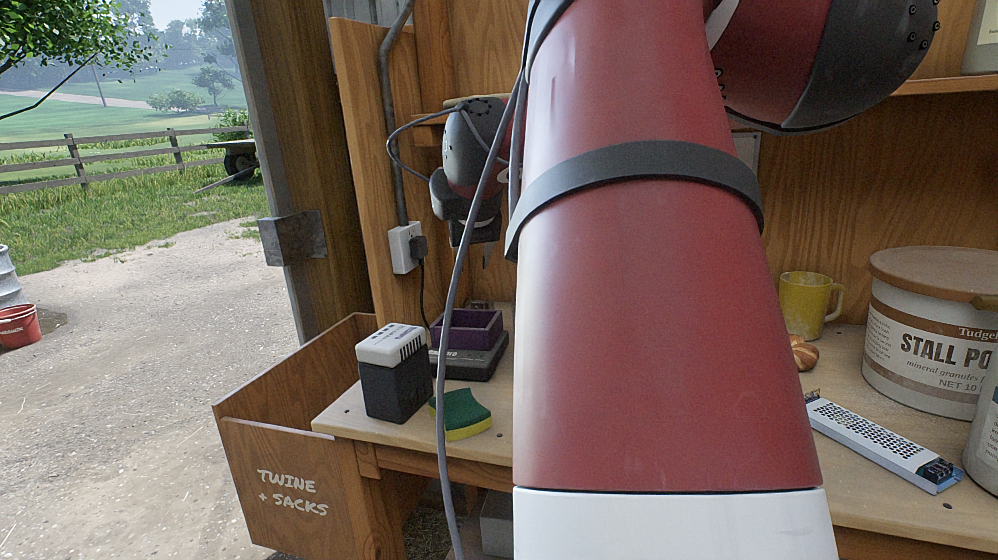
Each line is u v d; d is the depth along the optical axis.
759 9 0.251
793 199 0.943
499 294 1.215
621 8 0.198
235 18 1.120
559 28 0.221
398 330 0.787
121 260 5.394
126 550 1.675
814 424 0.686
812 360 0.820
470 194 0.699
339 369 1.293
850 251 0.940
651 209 0.167
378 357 0.732
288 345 3.121
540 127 0.213
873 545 0.572
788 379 0.159
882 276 0.712
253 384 1.031
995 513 0.537
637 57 0.188
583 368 0.159
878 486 0.584
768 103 0.305
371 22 1.194
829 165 0.906
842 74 0.279
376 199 0.892
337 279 1.382
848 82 0.284
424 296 1.079
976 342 0.642
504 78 1.042
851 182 0.904
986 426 0.557
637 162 0.170
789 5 0.254
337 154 1.355
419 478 1.143
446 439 0.721
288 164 1.305
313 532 0.978
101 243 6.211
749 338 0.155
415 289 1.040
